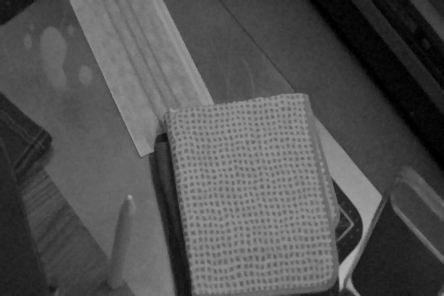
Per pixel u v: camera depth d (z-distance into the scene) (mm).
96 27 1091
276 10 2336
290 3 2354
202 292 948
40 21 1082
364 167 2186
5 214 956
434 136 2175
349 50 2326
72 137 1025
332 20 2357
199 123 1031
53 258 959
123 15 1105
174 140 1014
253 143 1030
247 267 971
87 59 1072
